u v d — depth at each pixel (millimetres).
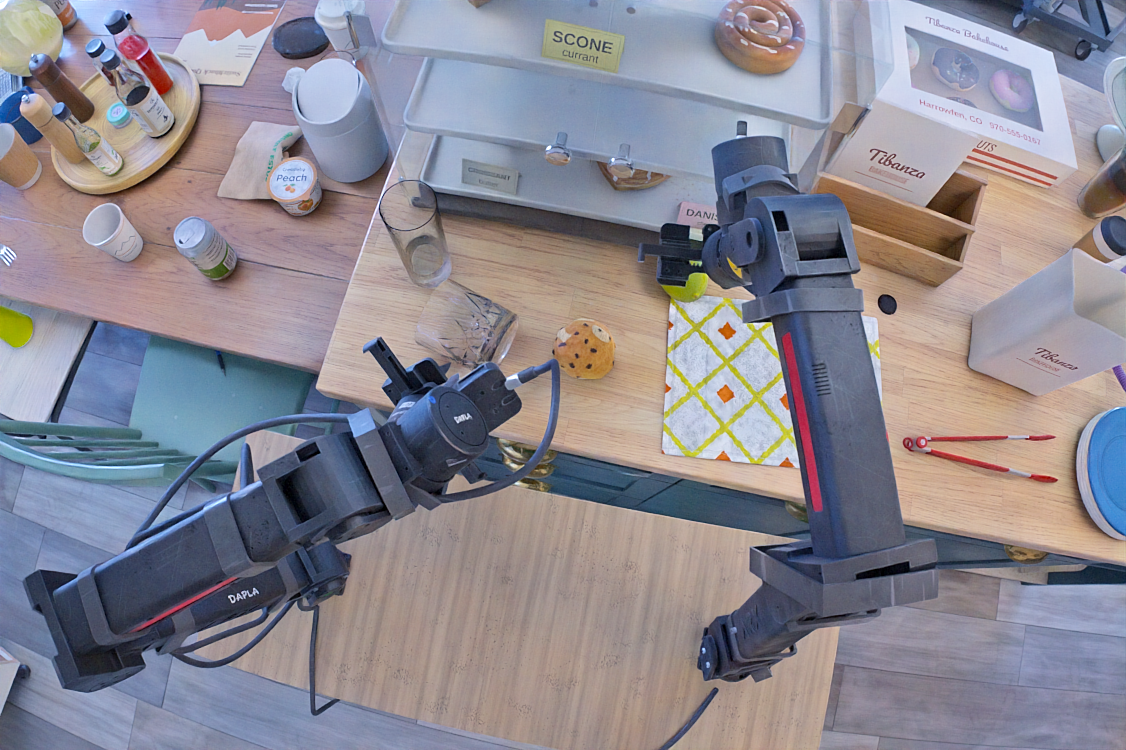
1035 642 1597
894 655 1591
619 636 784
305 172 1017
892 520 389
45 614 383
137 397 1265
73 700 1494
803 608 410
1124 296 672
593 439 793
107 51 883
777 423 799
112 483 815
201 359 1290
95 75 1103
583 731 752
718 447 790
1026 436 785
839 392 405
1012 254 881
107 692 1507
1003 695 1558
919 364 829
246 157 1071
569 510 823
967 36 904
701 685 769
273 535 433
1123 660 1578
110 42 1172
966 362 832
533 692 764
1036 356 729
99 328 1776
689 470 786
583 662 775
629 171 627
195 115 1091
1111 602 1626
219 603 549
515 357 817
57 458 885
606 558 809
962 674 1576
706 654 690
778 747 749
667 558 810
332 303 1022
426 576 797
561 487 1417
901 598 377
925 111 854
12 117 1076
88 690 432
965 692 1562
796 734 753
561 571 803
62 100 1011
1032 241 889
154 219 1058
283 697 1532
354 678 761
